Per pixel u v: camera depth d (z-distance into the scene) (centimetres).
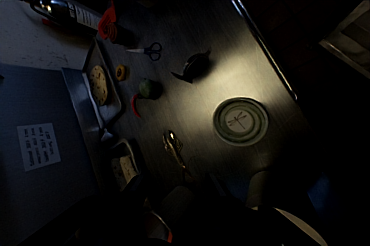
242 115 23.1
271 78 20.4
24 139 47.9
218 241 40.6
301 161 19.6
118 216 5.7
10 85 51.4
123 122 52.4
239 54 22.7
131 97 46.1
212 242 41.8
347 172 73.1
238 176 26.0
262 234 6.5
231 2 22.3
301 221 13.3
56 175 50.1
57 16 67.3
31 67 58.8
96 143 61.2
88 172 57.8
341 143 72.9
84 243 6.6
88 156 57.7
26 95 53.6
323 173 18.3
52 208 46.0
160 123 38.4
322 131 76.9
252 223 6.7
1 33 56.4
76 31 78.5
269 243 6.4
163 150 39.4
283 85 19.6
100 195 55.1
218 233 40.9
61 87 64.3
